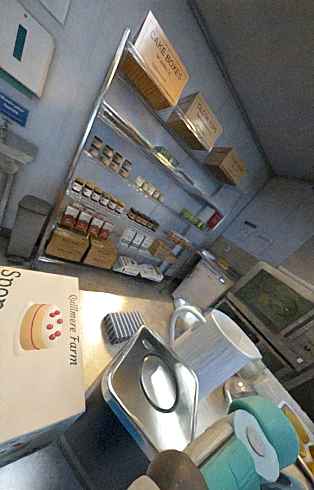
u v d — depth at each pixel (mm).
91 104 1248
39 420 130
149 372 173
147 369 175
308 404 1518
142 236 1833
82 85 1172
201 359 274
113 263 2021
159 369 184
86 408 156
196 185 2030
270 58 1136
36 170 1367
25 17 871
